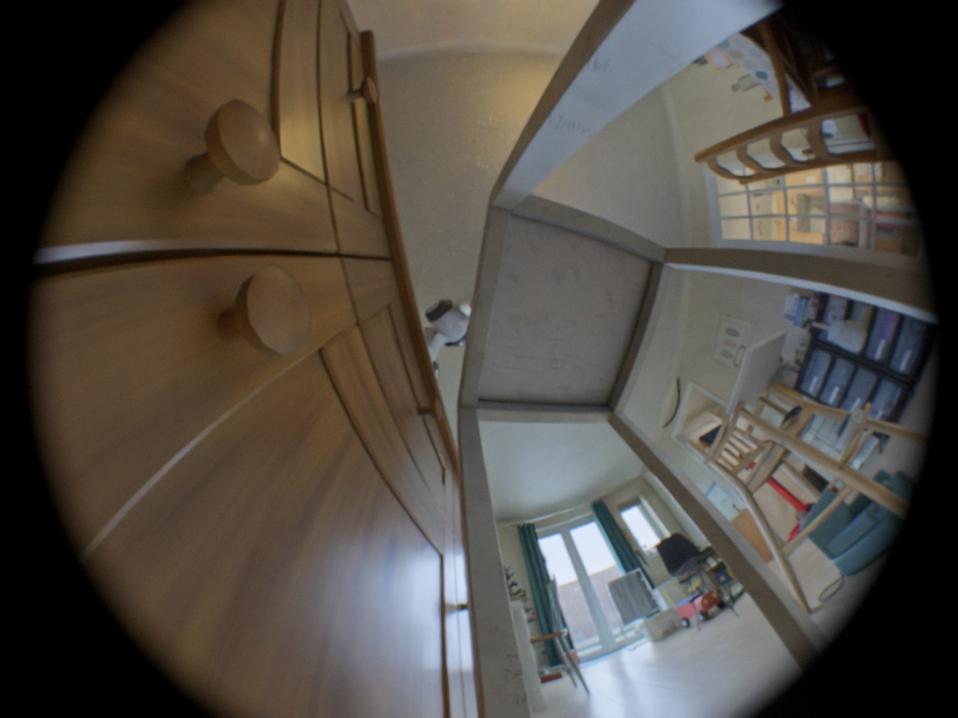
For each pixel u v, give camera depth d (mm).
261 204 75
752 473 467
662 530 2406
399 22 708
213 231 50
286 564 55
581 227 308
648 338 394
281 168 86
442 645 133
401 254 325
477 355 364
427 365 393
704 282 1857
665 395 2719
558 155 127
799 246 748
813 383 665
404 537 171
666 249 333
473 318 342
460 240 1770
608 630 1418
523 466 2798
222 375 55
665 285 358
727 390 1731
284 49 51
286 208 95
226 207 54
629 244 324
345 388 146
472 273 1880
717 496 1740
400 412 249
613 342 422
